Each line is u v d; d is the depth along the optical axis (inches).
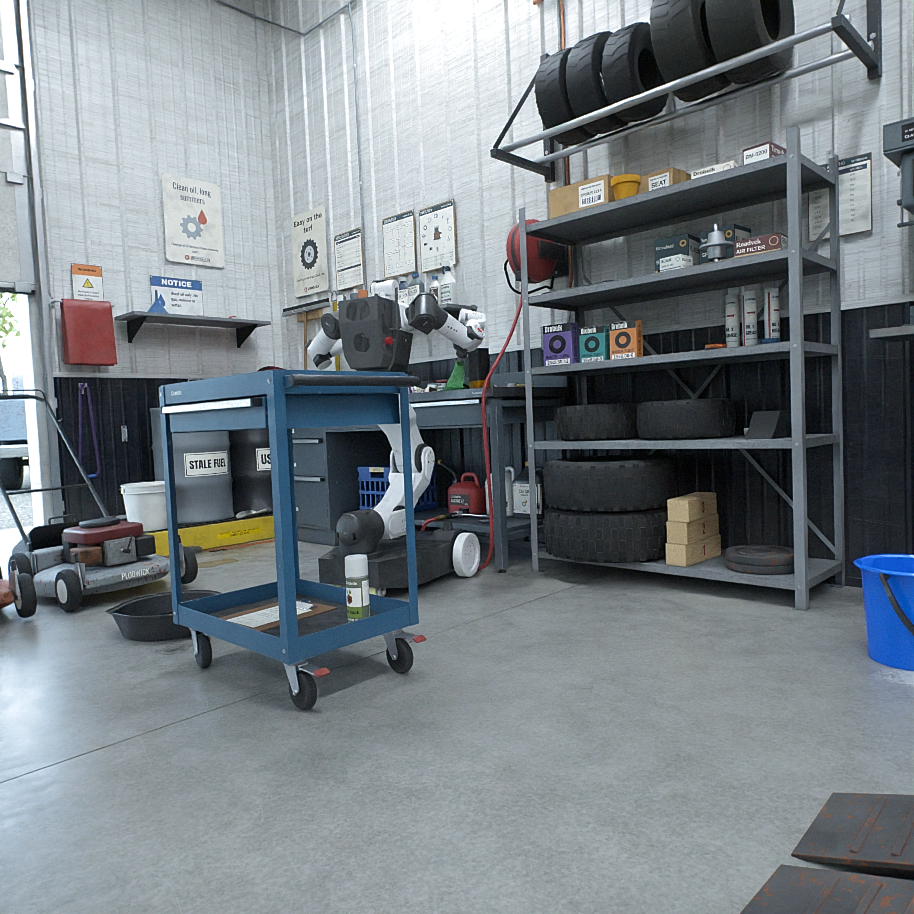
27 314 167.39
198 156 197.15
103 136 179.47
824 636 88.28
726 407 112.58
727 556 109.62
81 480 175.98
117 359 181.99
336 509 168.28
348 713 71.01
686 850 46.69
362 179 186.36
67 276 173.60
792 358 98.47
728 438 110.85
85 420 176.54
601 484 115.14
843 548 111.43
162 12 190.06
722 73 110.62
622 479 114.63
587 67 117.89
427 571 120.33
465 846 48.13
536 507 144.29
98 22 178.49
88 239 176.28
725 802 52.15
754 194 115.38
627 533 114.94
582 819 50.73
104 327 174.93
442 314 121.65
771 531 120.21
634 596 111.14
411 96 172.05
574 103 121.66
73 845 50.32
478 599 113.39
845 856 43.74
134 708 74.75
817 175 107.22
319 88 196.23
